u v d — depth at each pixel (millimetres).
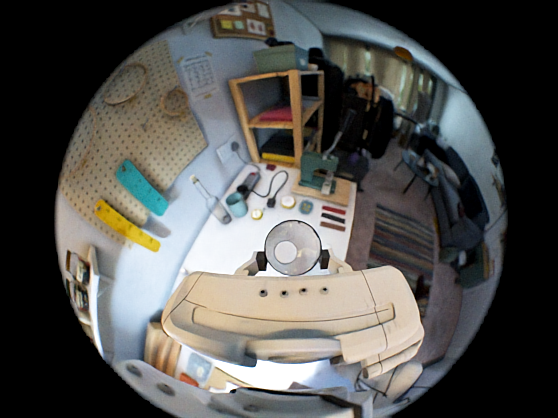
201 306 80
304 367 369
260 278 108
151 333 283
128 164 206
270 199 637
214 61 272
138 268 327
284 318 76
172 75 174
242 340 59
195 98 338
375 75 1392
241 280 105
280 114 606
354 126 928
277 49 260
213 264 541
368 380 152
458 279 674
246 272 124
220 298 88
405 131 2176
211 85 358
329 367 351
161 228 425
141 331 271
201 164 534
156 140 279
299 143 635
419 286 855
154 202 335
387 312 64
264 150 848
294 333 66
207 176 594
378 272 97
